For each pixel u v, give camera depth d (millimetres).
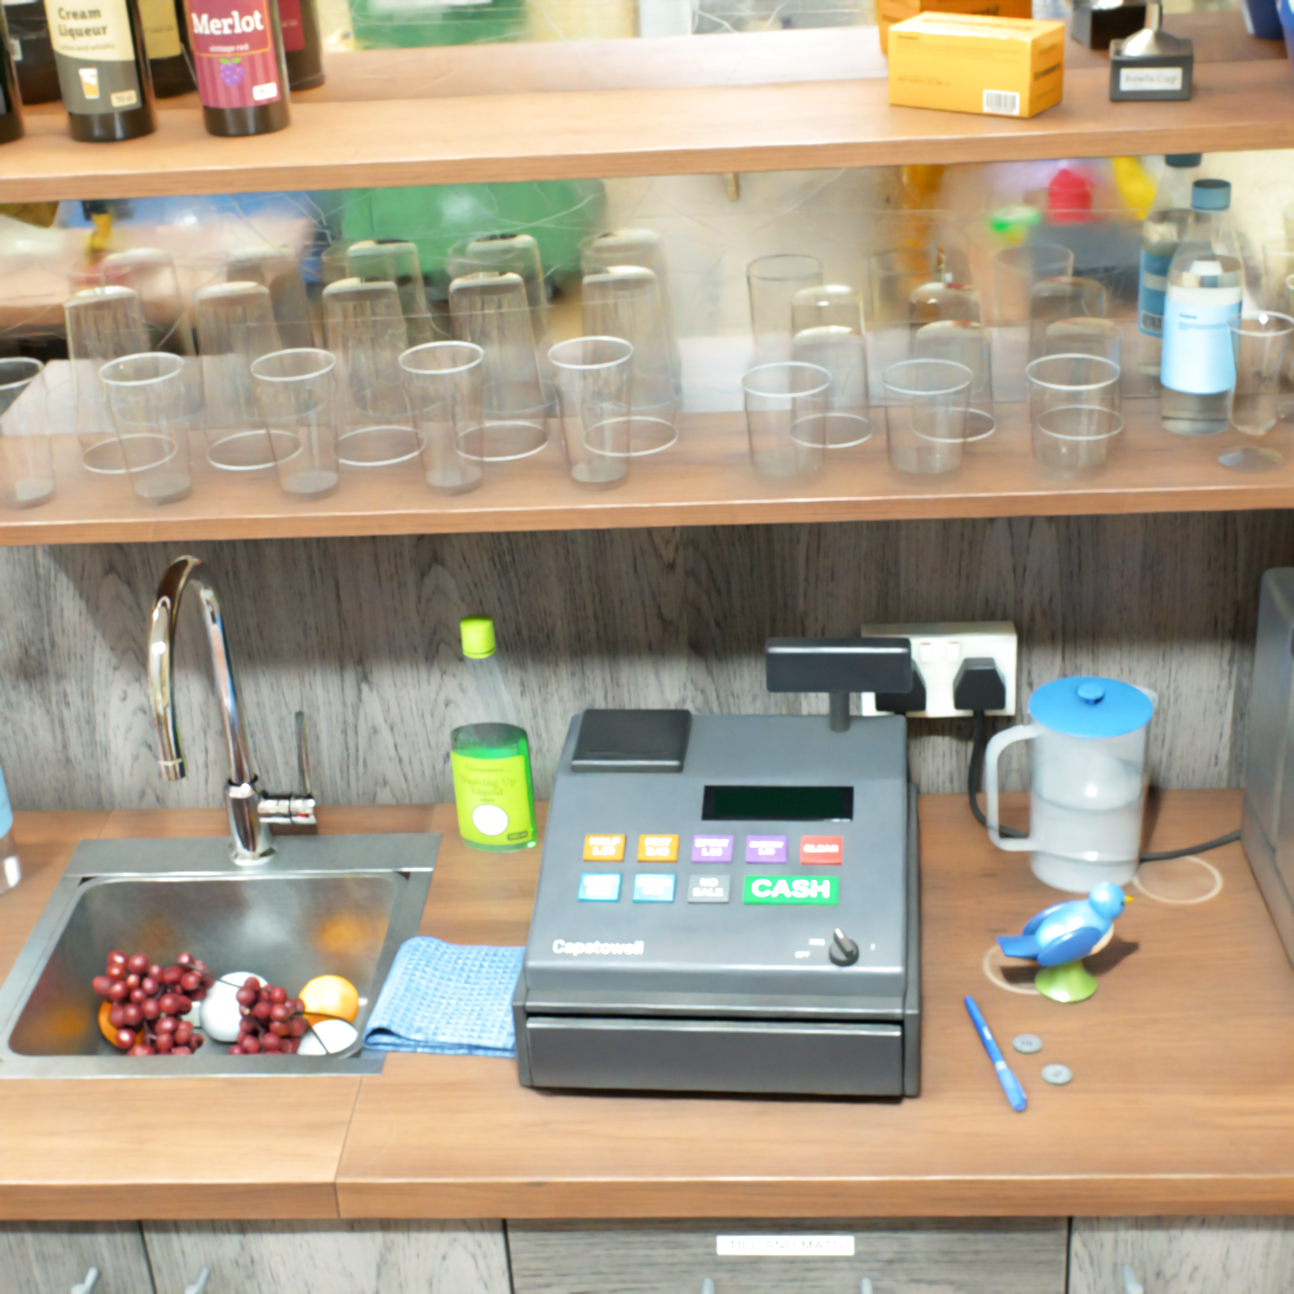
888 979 1691
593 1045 1716
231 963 2117
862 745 1885
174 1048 1998
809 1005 1696
